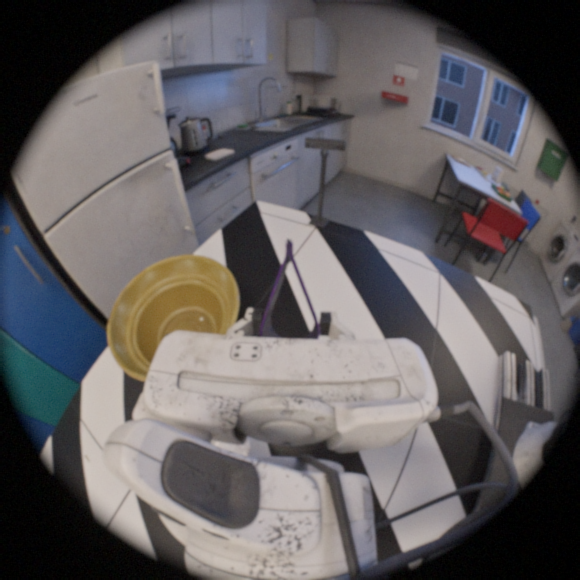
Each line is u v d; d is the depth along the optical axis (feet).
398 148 8.076
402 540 0.668
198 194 3.086
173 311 1.801
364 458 1.136
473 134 5.817
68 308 1.810
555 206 4.838
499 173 5.141
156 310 1.691
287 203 5.861
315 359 0.476
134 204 2.023
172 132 3.646
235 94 4.506
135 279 1.550
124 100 1.242
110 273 2.029
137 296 1.576
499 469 0.753
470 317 1.821
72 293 2.094
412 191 9.157
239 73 4.130
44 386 1.449
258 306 1.922
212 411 0.353
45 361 1.497
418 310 1.892
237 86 4.380
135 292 1.559
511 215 3.466
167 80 2.727
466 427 1.162
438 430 1.194
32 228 1.769
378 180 9.664
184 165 3.155
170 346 0.480
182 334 0.519
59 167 1.013
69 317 1.842
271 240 2.489
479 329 1.725
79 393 1.232
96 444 0.991
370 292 2.027
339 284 2.086
